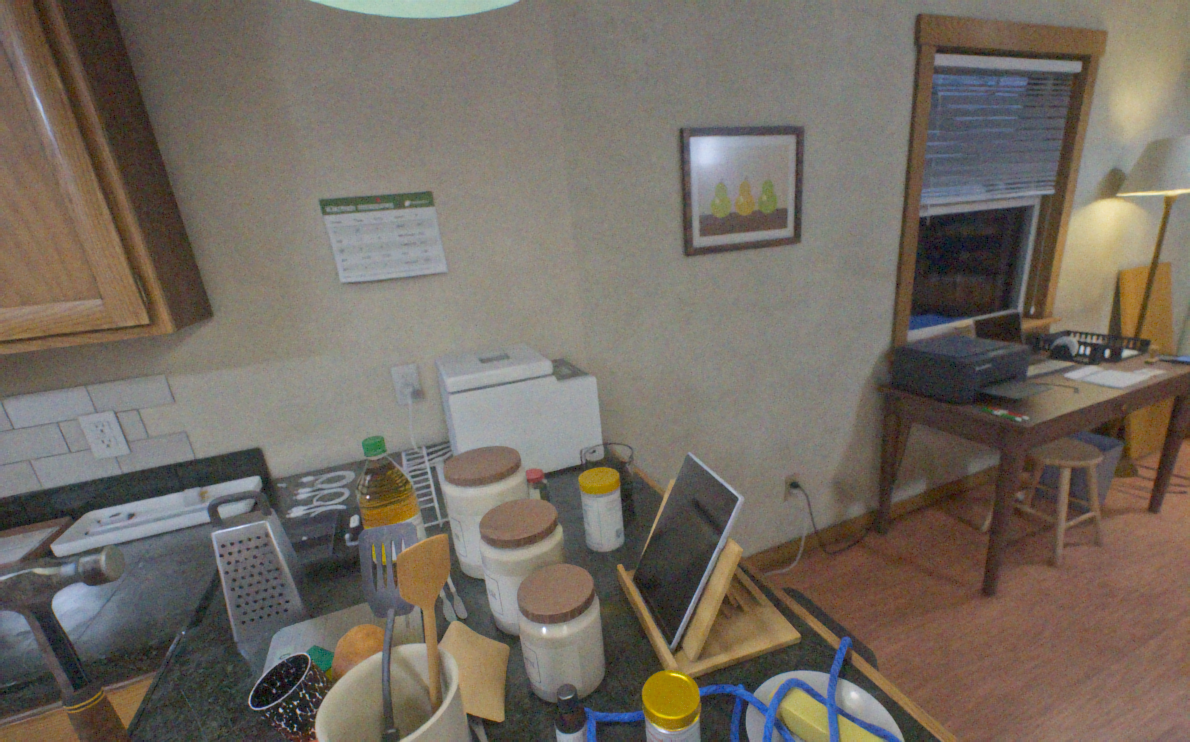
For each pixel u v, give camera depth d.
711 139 1.696
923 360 2.104
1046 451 2.209
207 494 1.364
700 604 0.714
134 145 1.054
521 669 0.739
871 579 2.202
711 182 1.736
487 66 1.394
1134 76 2.469
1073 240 2.615
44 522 1.244
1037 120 2.320
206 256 1.263
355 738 0.540
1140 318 2.644
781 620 0.770
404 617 0.836
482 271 1.527
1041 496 2.689
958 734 1.535
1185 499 2.561
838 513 2.448
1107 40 2.329
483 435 1.229
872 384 2.310
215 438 1.370
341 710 0.521
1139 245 2.863
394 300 1.454
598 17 1.471
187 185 1.215
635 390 1.837
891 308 2.233
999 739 1.511
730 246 1.816
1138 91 2.510
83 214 0.922
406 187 1.393
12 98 0.857
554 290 1.627
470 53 1.371
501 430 1.243
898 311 2.229
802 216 1.925
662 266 1.753
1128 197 2.705
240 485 1.389
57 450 1.245
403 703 0.580
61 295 0.944
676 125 1.644
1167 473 2.402
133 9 1.106
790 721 0.603
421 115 1.364
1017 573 2.163
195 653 0.823
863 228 2.056
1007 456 1.870
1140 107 2.549
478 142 1.434
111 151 0.937
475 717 0.663
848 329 2.166
